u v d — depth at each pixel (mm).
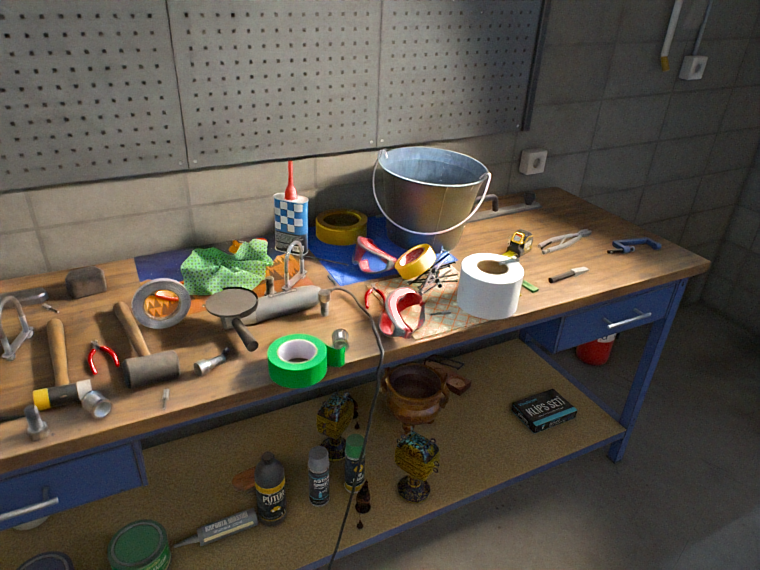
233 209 1694
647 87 2226
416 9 1633
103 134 1423
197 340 1281
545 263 1663
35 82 1307
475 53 1788
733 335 2929
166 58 1405
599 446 2028
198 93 1477
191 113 1492
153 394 1123
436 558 1791
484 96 1880
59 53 1302
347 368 1240
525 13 1800
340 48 1588
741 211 2890
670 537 1885
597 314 1627
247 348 1218
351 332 1328
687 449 2230
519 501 1989
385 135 1783
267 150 1633
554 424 2055
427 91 1775
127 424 1054
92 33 1312
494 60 1831
